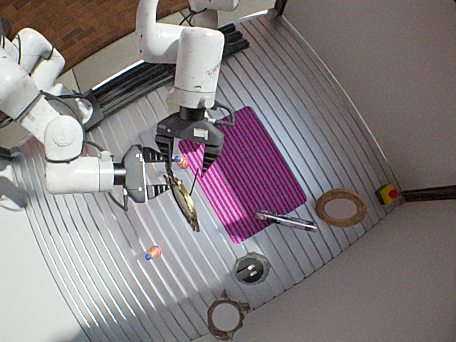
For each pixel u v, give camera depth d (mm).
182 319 734
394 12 456
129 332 717
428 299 321
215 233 783
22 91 291
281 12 904
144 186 456
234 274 765
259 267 756
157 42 313
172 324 730
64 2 1144
